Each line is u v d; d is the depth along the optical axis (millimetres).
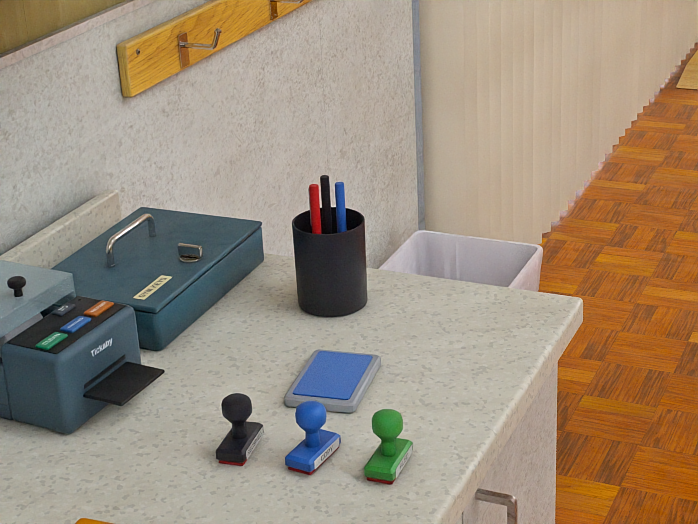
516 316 1474
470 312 1488
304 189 2299
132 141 1799
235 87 2035
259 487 1195
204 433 1283
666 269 3352
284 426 1288
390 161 2635
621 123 4098
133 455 1254
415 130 2736
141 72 1768
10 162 1571
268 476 1210
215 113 1990
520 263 2605
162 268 1510
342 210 1470
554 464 1597
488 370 1367
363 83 2468
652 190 3835
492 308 1495
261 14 2047
